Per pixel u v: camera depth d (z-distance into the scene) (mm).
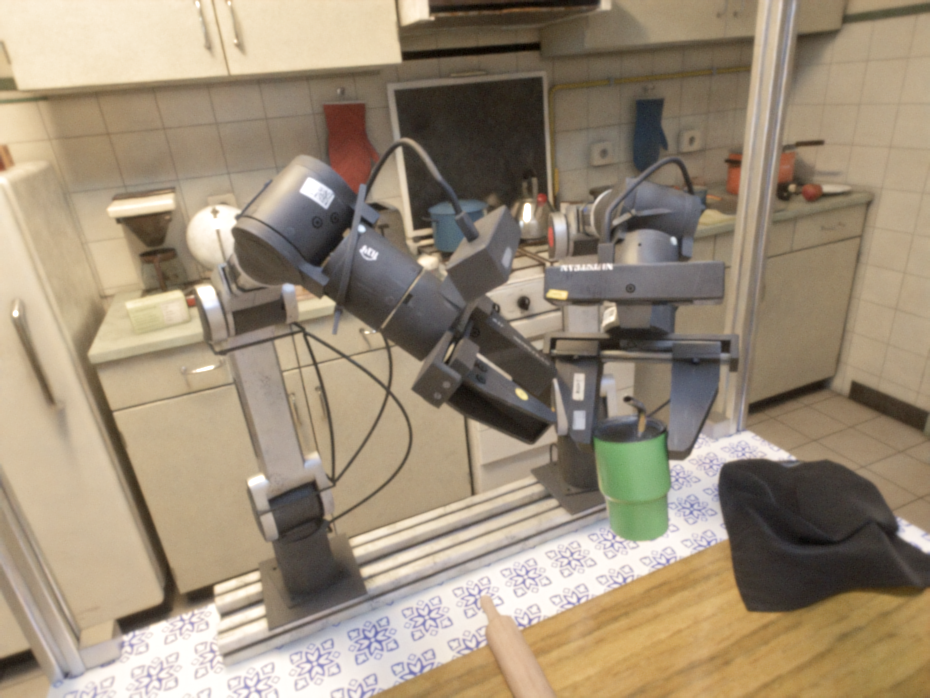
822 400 2603
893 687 656
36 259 1351
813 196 2224
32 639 719
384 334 413
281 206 382
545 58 2170
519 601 806
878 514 839
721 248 2110
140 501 1708
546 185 2254
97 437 1476
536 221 2057
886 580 760
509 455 1956
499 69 2113
